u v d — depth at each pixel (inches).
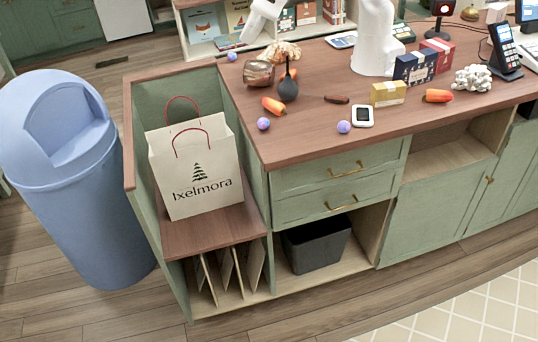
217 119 47.09
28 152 45.58
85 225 55.49
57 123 49.36
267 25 104.51
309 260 58.28
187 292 60.67
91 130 53.09
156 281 68.66
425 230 56.62
